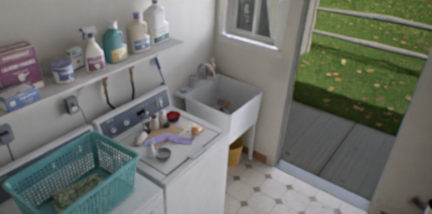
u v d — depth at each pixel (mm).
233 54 3267
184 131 2485
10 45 1757
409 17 7944
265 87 3188
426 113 2423
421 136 2506
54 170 2075
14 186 1884
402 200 2799
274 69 3049
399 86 5060
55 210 1836
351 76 5288
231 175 3409
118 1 2274
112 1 2236
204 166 2349
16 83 1760
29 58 1765
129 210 1860
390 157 2716
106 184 1716
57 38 2019
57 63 1892
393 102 4621
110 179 1704
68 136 2133
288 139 3941
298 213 3026
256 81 3225
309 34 5907
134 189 1991
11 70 1718
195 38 3079
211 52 3367
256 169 3494
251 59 3160
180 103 3238
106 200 1849
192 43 3069
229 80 3371
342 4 8767
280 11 2796
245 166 3528
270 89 3162
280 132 3321
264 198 3163
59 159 2092
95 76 1997
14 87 1722
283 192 3234
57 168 1894
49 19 1942
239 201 3125
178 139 2392
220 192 2728
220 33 3231
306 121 4268
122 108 2422
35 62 1796
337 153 3747
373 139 3979
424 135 2491
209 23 3174
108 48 2085
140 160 2212
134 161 1820
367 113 4351
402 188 2758
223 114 2808
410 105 2468
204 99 3311
